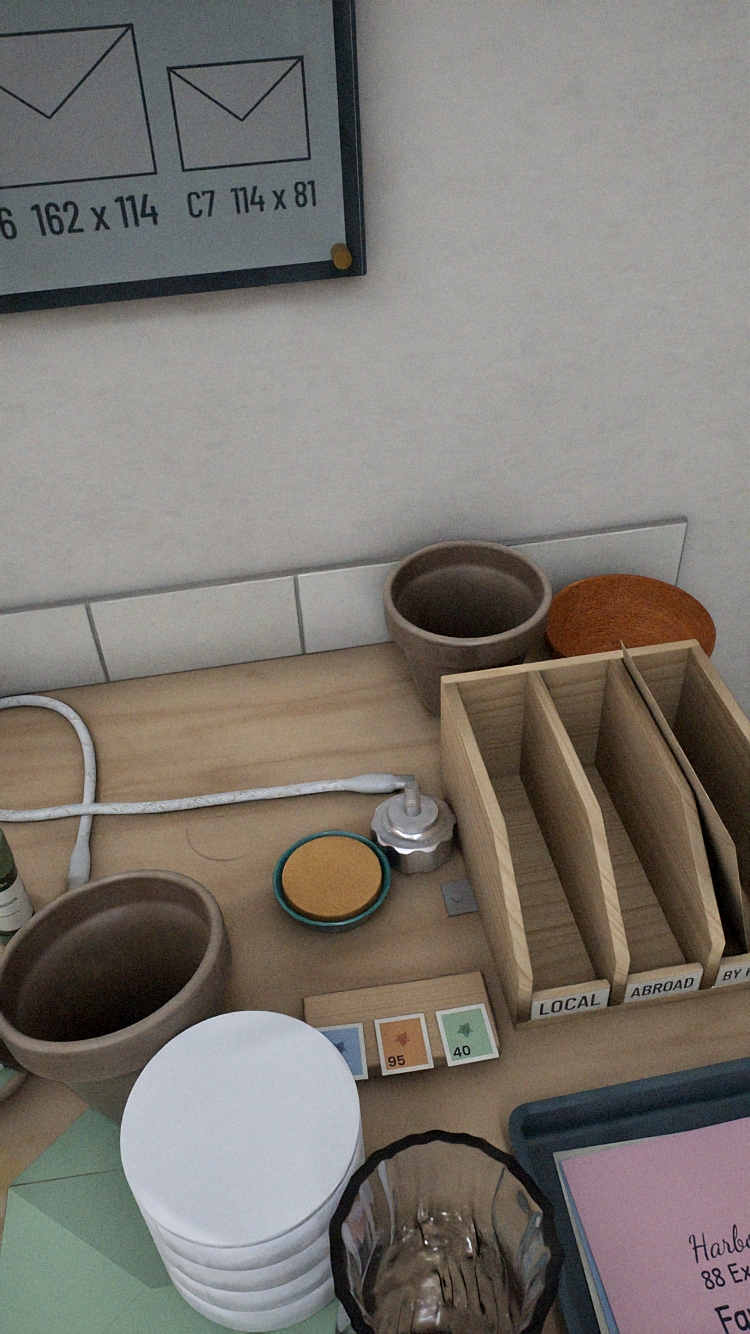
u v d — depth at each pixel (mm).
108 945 559
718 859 572
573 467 763
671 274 680
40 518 716
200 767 738
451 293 663
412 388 701
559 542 794
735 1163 513
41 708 790
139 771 737
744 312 706
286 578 773
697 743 668
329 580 780
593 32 581
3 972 512
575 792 580
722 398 747
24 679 791
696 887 565
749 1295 470
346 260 613
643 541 807
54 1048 463
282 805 708
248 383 679
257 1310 454
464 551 758
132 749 754
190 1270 436
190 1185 424
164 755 748
